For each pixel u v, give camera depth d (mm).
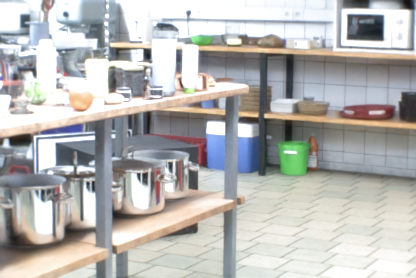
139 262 4478
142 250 4684
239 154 6795
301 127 7028
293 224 5255
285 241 4884
